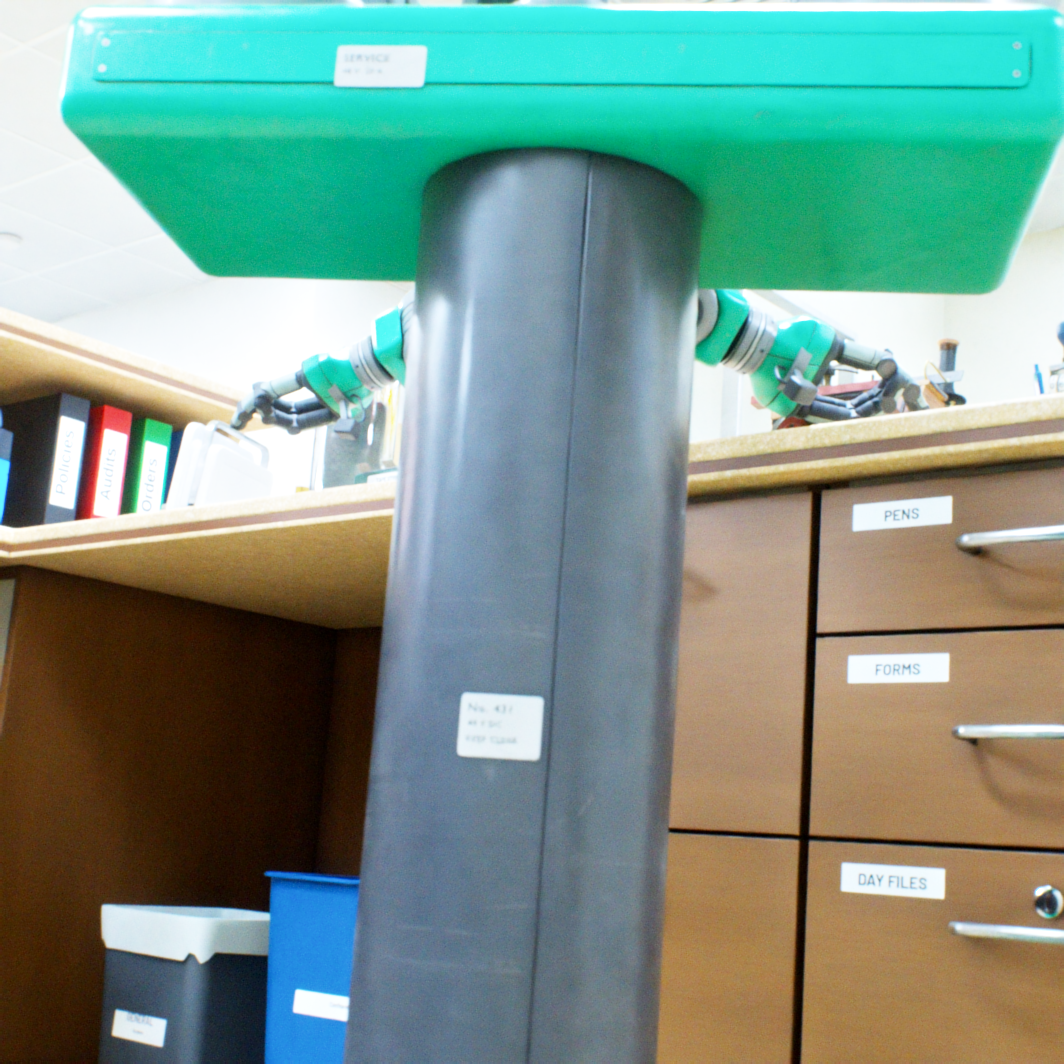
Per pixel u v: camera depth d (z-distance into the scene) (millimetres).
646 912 850
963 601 1292
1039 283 5674
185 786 2355
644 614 868
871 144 864
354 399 1789
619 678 850
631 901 839
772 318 1443
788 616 1392
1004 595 1271
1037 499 1270
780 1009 1320
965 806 1255
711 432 4620
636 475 874
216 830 2393
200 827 2370
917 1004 1247
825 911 1313
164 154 940
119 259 6655
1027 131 845
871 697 1326
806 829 1352
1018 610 1261
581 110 871
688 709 1438
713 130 867
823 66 857
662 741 876
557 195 889
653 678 869
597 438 866
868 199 934
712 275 1071
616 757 842
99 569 2183
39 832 2163
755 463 1414
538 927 809
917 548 1327
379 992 829
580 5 892
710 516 1466
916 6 865
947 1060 1223
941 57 850
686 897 1399
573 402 866
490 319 880
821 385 1650
